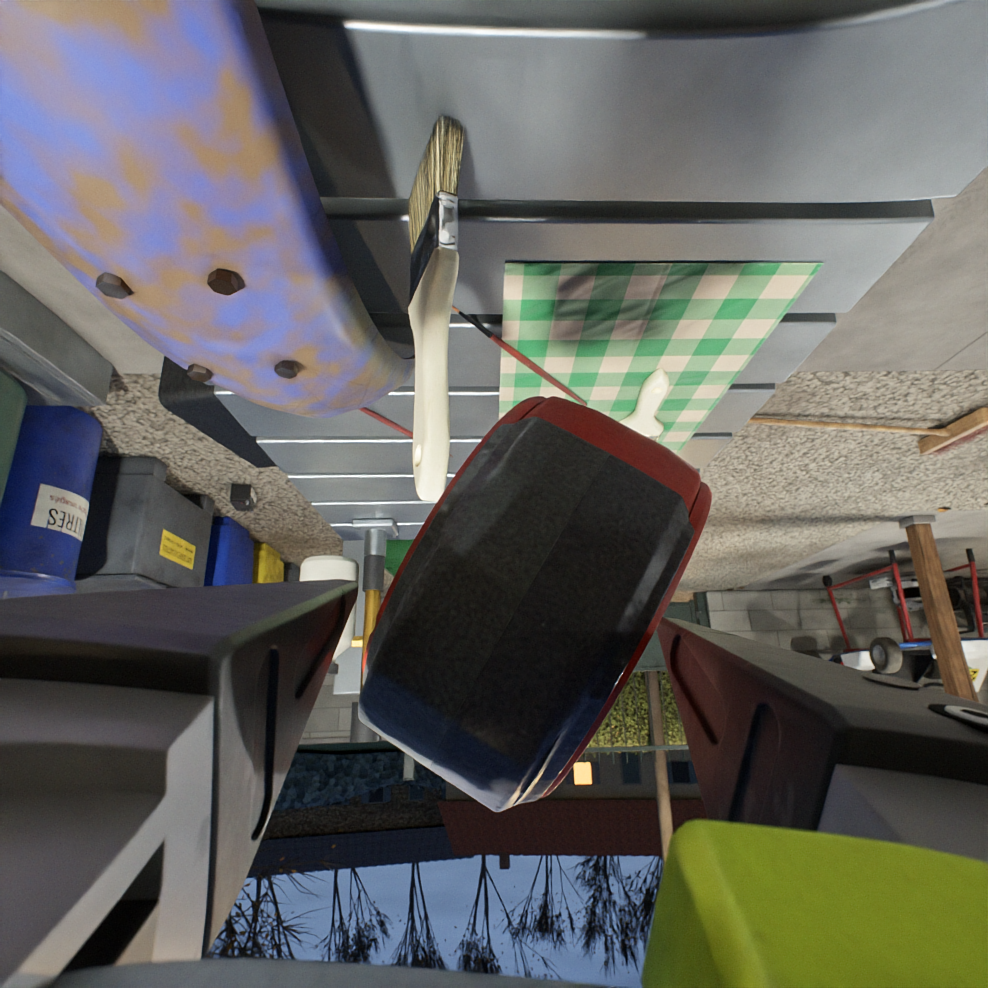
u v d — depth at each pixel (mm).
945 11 265
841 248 379
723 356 491
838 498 3386
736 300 423
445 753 95
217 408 1211
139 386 2024
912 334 1870
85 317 1673
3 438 1598
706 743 89
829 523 3866
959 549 4669
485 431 609
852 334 1859
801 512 3618
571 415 115
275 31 253
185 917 57
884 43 270
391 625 96
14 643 54
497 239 362
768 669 77
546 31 254
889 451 2759
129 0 167
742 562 4888
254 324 250
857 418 2421
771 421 2357
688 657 102
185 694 56
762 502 3411
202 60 177
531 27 254
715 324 449
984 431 2436
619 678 94
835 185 333
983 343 1939
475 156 308
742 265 389
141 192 193
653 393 520
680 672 105
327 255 248
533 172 318
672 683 106
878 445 2689
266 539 3824
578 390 534
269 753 76
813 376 2095
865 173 327
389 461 676
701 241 369
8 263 1493
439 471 254
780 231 364
